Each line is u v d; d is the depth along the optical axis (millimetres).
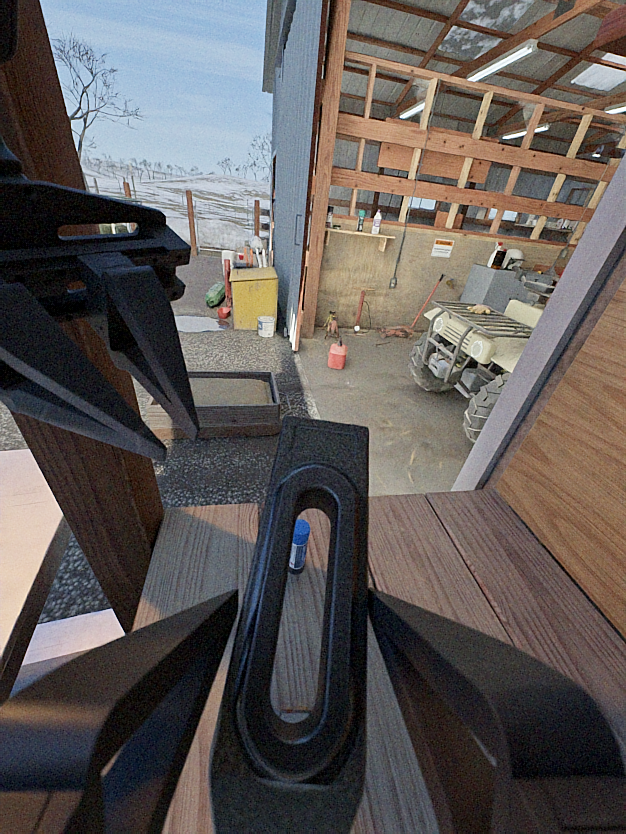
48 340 108
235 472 1772
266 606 111
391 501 594
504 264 3728
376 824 277
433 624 88
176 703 88
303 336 3690
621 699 374
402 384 2961
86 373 113
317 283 3377
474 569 495
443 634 82
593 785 50
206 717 322
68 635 937
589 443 471
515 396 632
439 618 92
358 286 3905
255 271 3732
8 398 125
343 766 91
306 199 2546
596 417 461
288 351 3323
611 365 442
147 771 74
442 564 496
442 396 2844
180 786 283
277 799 88
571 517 498
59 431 337
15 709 54
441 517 577
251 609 112
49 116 241
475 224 8435
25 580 436
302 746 91
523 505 584
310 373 2942
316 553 487
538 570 505
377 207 7827
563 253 4055
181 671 79
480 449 728
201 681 93
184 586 426
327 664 103
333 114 2630
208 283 5462
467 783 73
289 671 360
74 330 282
